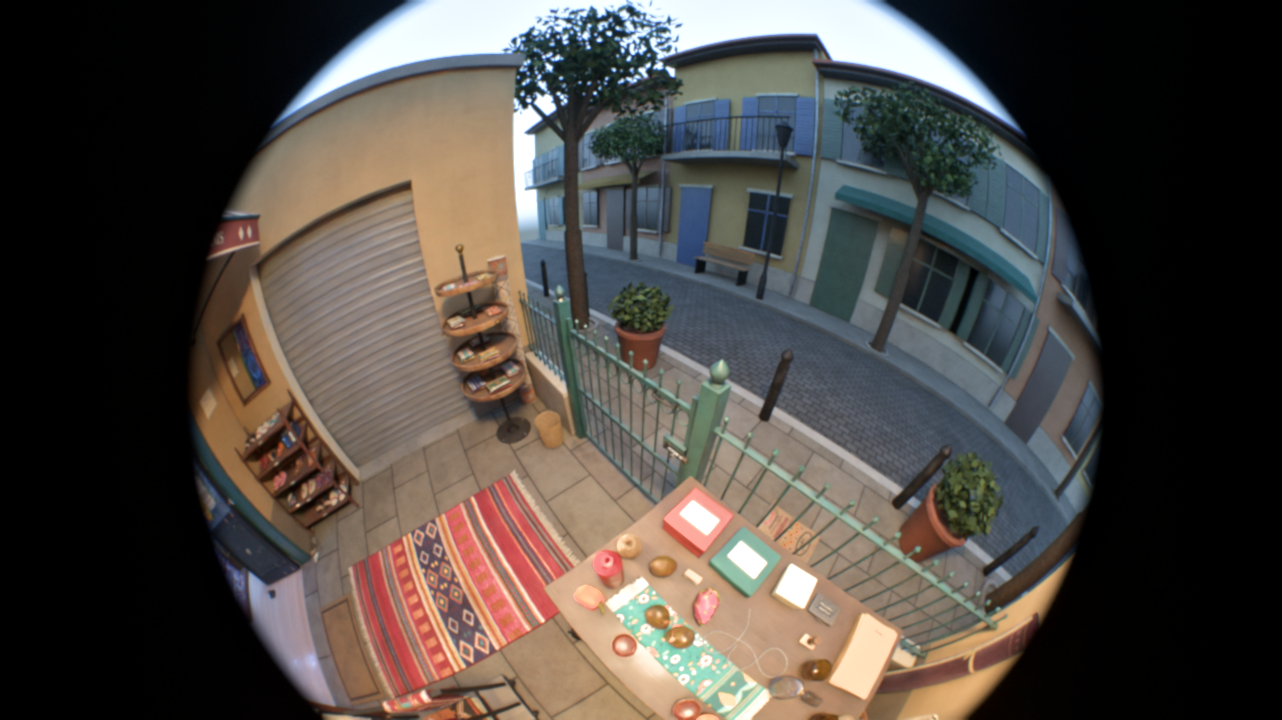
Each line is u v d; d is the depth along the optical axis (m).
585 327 1.434
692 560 0.808
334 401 1.331
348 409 1.471
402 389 1.851
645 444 1.479
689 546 0.815
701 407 0.961
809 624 0.579
